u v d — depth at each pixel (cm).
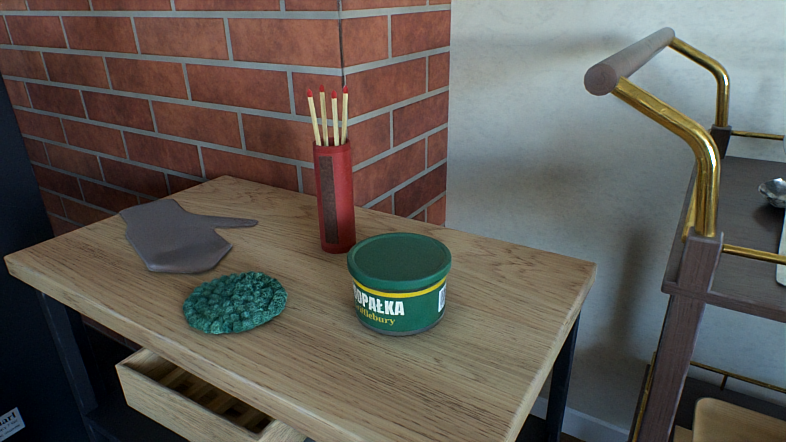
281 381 41.8
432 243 50.8
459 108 101.8
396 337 46.8
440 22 92.8
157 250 62.7
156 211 74.0
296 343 46.3
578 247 98.9
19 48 118.1
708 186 39.9
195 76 88.2
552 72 89.7
